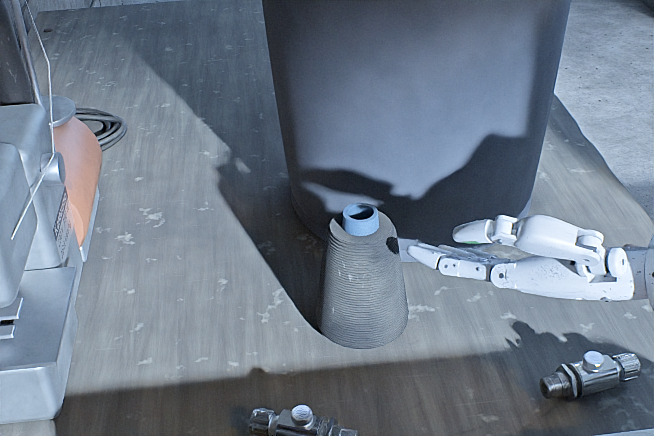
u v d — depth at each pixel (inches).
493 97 27.24
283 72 29.26
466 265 23.04
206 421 25.00
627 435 21.46
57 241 27.40
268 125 40.20
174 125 40.54
